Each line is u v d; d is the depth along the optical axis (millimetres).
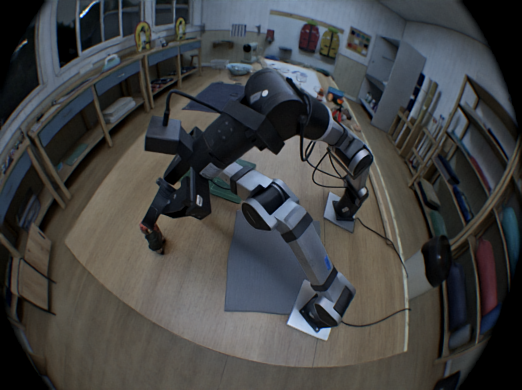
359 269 517
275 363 331
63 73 774
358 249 567
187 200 202
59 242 839
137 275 425
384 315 402
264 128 167
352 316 414
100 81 1142
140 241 494
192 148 212
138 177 659
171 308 391
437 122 1440
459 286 591
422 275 621
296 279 489
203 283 454
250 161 789
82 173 1374
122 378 447
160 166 712
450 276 779
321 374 665
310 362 330
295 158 843
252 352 348
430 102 1540
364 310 423
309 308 403
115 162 1536
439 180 1526
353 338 367
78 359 343
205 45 3720
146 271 440
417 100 1839
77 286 711
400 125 2407
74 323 519
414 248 1267
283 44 3381
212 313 405
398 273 502
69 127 1209
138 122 2059
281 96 156
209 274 473
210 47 3753
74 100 886
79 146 1337
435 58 1175
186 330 362
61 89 854
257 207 313
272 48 3520
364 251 563
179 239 526
